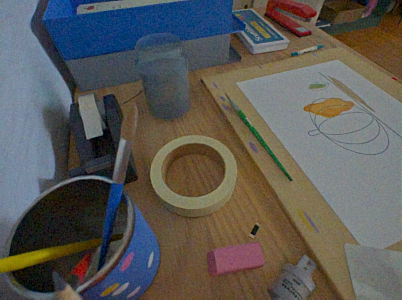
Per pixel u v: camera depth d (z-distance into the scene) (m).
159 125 0.337
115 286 0.139
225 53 0.430
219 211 0.247
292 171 0.269
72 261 0.188
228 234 0.230
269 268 0.209
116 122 0.286
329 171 0.267
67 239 0.181
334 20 2.070
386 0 2.109
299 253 0.217
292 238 0.227
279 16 0.585
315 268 0.209
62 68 0.383
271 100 0.356
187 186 0.268
